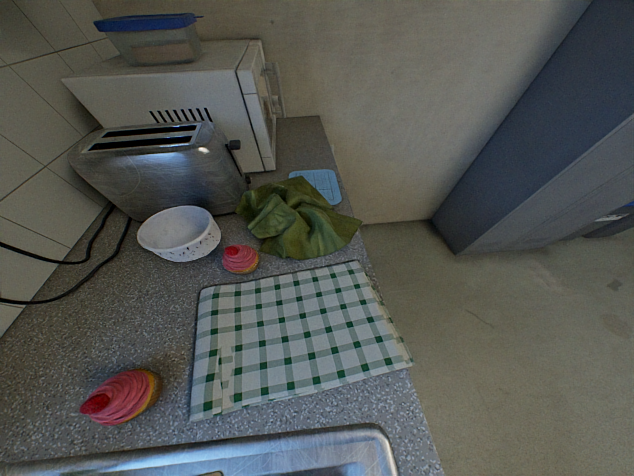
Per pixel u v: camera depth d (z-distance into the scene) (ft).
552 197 3.094
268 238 1.483
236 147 1.371
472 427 2.908
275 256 1.406
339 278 1.261
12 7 1.329
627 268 4.433
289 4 2.035
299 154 2.270
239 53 1.649
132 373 0.882
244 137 1.692
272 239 1.481
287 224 1.424
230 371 0.958
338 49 2.361
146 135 1.293
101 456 0.806
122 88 1.339
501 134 3.334
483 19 2.253
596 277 4.318
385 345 1.018
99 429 0.865
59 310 1.201
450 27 2.285
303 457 0.793
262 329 1.087
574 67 2.395
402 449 0.805
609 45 2.118
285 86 2.625
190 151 1.183
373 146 3.480
